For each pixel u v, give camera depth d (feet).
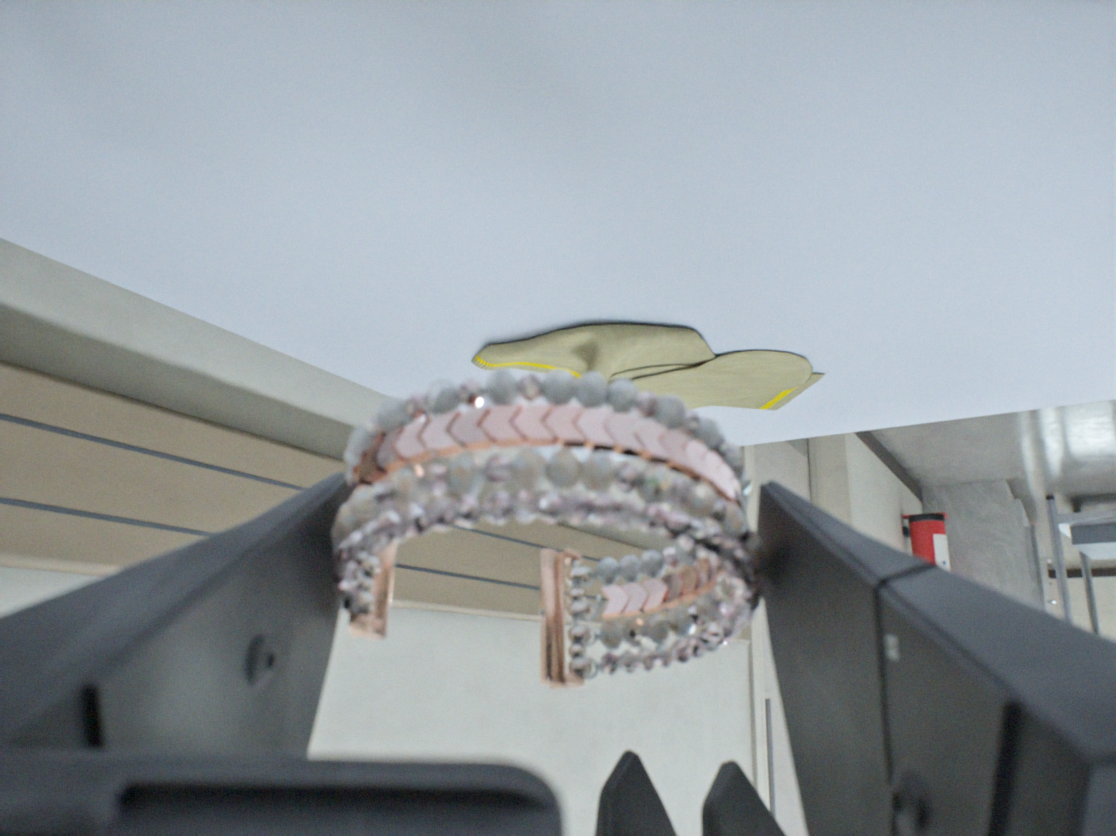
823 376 1.958
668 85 0.995
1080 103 1.007
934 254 1.377
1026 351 1.775
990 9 0.869
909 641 0.269
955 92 0.994
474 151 1.133
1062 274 1.433
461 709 3.092
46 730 0.202
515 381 0.365
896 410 2.196
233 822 0.169
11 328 1.917
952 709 0.243
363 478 0.377
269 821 0.170
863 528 9.482
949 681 0.244
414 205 1.272
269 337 1.812
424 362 1.937
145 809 0.173
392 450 0.366
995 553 12.700
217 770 0.178
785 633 0.389
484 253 1.415
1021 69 0.953
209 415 2.335
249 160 1.168
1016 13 0.873
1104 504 14.494
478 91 1.014
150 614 0.256
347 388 2.808
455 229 1.339
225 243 1.404
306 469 2.486
